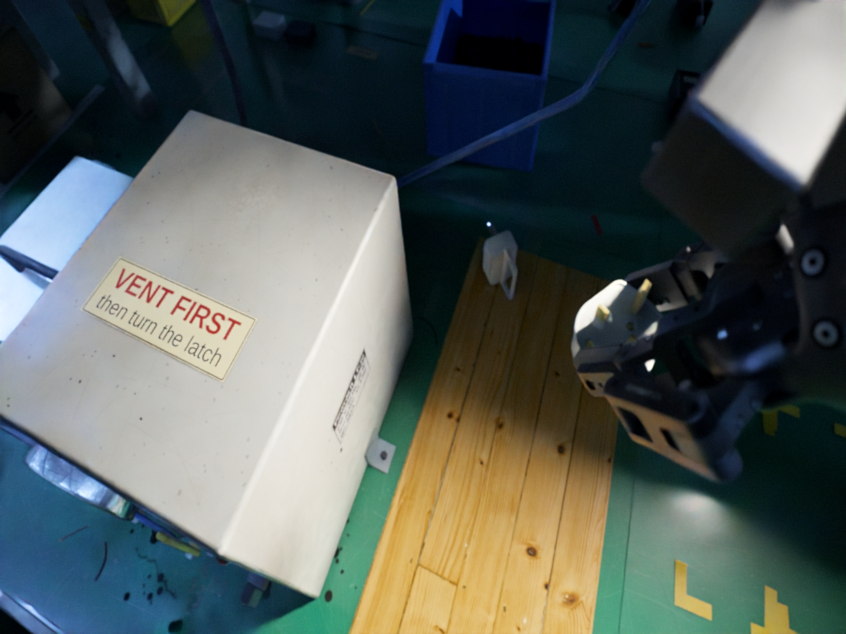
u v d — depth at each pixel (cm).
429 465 55.3
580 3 99.2
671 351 19.5
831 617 46.3
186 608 49.8
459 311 65.0
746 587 47.9
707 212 11.2
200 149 45.9
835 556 48.7
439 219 73.3
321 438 39.7
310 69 93.7
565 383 59.2
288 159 44.5
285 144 45.5
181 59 97.9
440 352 62.4
